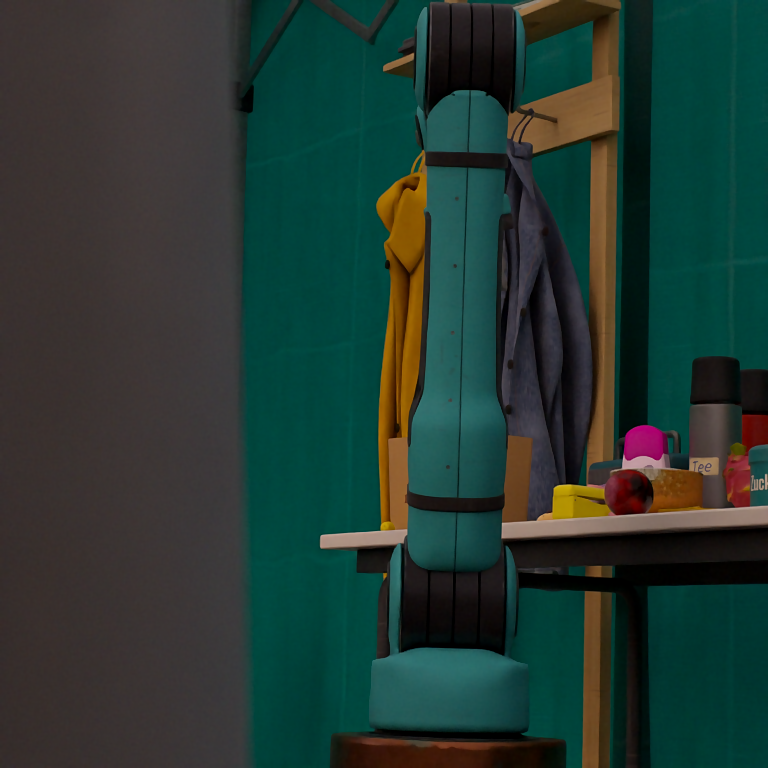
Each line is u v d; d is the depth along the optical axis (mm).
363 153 4730
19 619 332
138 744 328
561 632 3915
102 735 326
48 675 329
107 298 343
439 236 2242
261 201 5062
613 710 3762
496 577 2281
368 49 4757
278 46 5068
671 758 3662
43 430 338
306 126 4948
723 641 3574
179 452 343
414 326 3952
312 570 4726
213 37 368
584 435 3676
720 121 3695
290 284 4915
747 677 3529
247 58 5134
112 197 348
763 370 3178
